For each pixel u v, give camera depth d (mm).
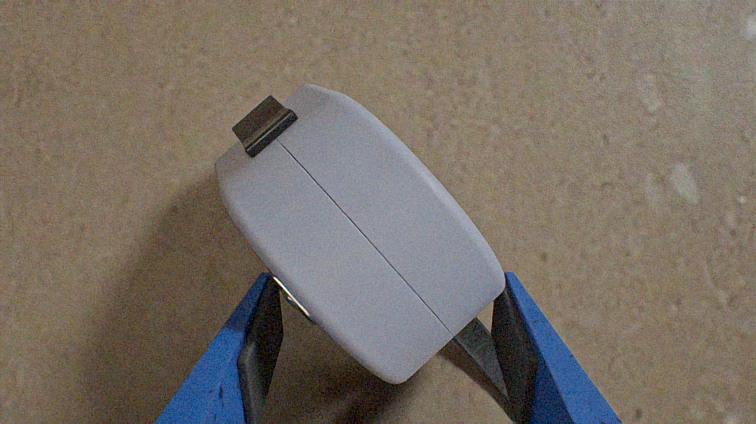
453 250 98
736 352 155
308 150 102
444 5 158
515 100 157
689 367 155
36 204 152
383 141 98
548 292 155
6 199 152
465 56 158
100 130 154
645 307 155
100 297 151
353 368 152
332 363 152
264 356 115
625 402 154
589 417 83
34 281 151
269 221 97
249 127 125
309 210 96
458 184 156
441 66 157
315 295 94
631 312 155
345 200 96
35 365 150
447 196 97
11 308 151
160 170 154
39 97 154
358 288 95
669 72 159
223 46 156
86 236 152
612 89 158
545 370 96
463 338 149
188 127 155
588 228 156
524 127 157
